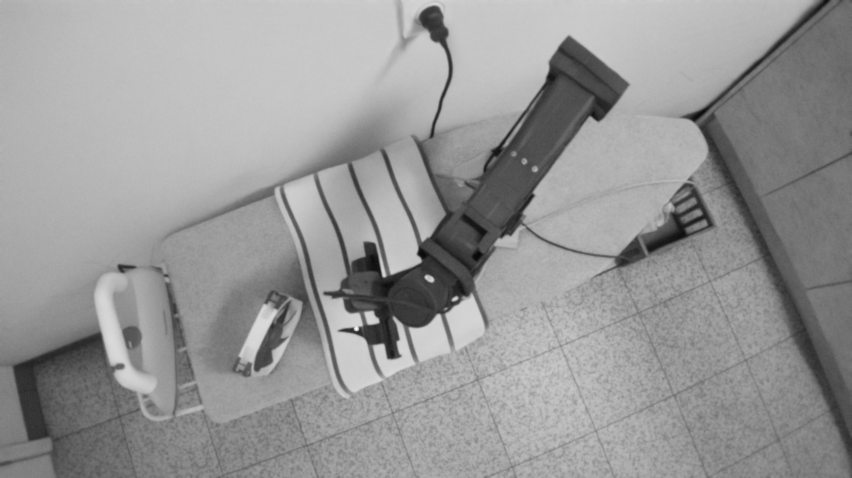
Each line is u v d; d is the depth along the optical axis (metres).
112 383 1.669
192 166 0.854
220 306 0.856
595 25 0.907
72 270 1.054
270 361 0.797
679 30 1.054
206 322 0.850
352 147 1.035
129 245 1.057
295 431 1.640
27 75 0.504
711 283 1.751
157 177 0.839
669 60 1.208
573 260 0.875
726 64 1.393
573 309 1.731
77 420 1.638
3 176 0.647
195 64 0.614
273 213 0.893
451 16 0.713
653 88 1.372
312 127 0.892
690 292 1.744
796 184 1.475
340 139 0.980
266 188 1.064
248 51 0.633
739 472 1.604
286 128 0.860
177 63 0.598
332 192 0.901
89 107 0.602
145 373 0.764
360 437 1.636
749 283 1.751
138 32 0.523
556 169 0.913
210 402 0.820
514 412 1.655
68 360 1.685
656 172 0.912
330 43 0.684
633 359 1.693
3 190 0.677
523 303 0.859
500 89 1.031
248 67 0.664
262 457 1.620
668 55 1.173
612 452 1.624
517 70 0.975
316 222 0.888
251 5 0.558
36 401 1.635
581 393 1.668
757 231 1.795
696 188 1.600
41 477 1.518
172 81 0.626
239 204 1.088
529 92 1.099
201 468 1.609
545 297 0.863
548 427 1.644
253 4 0.558
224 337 0.844
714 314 1.726
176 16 0.526
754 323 1.719
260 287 0.864
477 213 0.551
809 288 1.579
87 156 0.697
